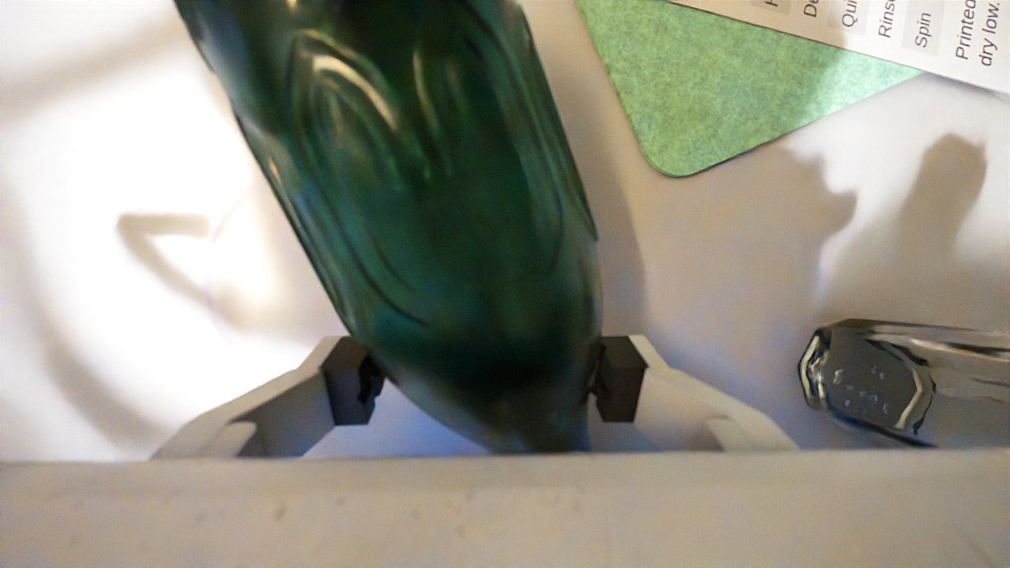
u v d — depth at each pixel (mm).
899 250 138
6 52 114
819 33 134
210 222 118
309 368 80
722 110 130
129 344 114
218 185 118
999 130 143
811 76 134
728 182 133
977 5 140
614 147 130
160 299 115
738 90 131
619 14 128
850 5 135
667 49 129
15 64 114
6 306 112
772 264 133
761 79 132
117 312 114
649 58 129
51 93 115
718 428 65
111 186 115
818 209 136
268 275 118
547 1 130
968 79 138
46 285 113
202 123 118
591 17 127
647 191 130
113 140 116
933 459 51
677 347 129
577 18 130
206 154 118
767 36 133
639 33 129
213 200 118
